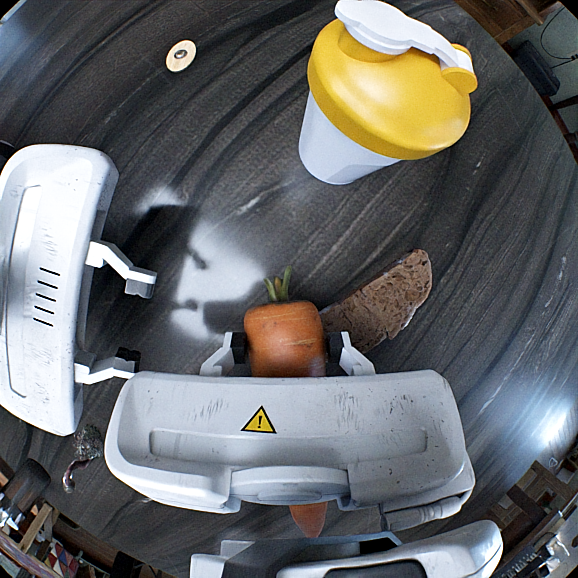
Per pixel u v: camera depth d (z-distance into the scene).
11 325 0.112
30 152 0.092
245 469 0.101
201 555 0.074
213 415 0.130
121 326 0.264
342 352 0.184
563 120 0.901
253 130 0.251
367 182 0.272
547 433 0.408
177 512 0.311
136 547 0.321
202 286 0.269
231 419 0.128
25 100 0.193
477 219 0.294
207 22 0.217
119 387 0.273
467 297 0.307
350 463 0.109
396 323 0.284
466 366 0.324
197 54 0.226
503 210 0.297
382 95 0.105
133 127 0.233
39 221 0.109
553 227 0.316
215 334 0.277
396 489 0.097
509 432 0.371
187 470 0.098
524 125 0.284
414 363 0.311
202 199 0.256
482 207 0.292
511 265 0.311
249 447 0.119
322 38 0.104
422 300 0.280
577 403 1.624
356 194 0.273
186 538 0.323
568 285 0.341
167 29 0.212
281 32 0.231
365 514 0.351
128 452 0.102
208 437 0.121
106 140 0.231
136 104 0.228
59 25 0.168
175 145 0.243
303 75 0.245
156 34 0.211
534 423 0.385
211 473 0.099
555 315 0.344
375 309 0.278
